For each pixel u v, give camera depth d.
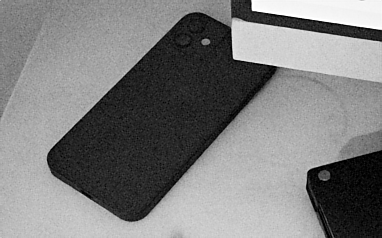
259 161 0.519
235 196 0.508
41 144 0.530
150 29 0.574
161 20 0.578
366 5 0.378
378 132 0.527
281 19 0.397
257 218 0.500
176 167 0.510
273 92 0.545
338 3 0.380
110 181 0.506
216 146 0.526
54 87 0.552
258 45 0.414
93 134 0.523
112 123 0.527
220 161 0.520
